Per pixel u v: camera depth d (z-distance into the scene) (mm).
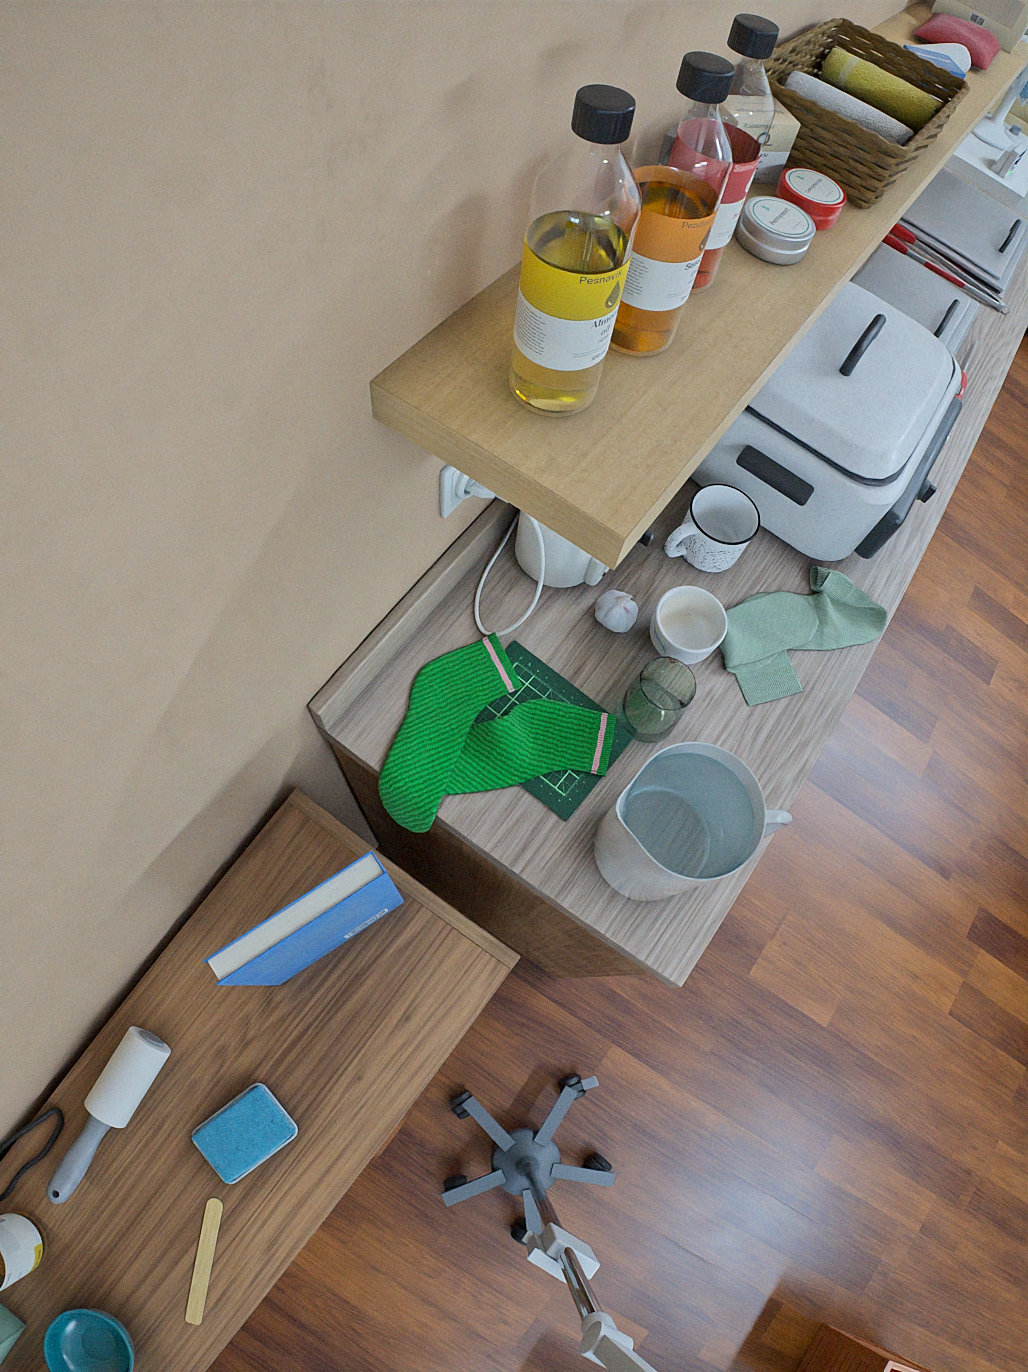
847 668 959
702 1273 1397
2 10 171
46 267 254
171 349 346
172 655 519
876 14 889
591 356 477
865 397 878
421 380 529
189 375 369
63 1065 745
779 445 876
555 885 820
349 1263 1332
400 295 485
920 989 1670
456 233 489
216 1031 774
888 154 622
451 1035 806
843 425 859
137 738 539
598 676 913
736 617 959
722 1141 1506
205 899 824
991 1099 1588
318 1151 742
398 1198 1394
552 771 860
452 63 363
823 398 869
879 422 868
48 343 279
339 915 658
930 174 761
